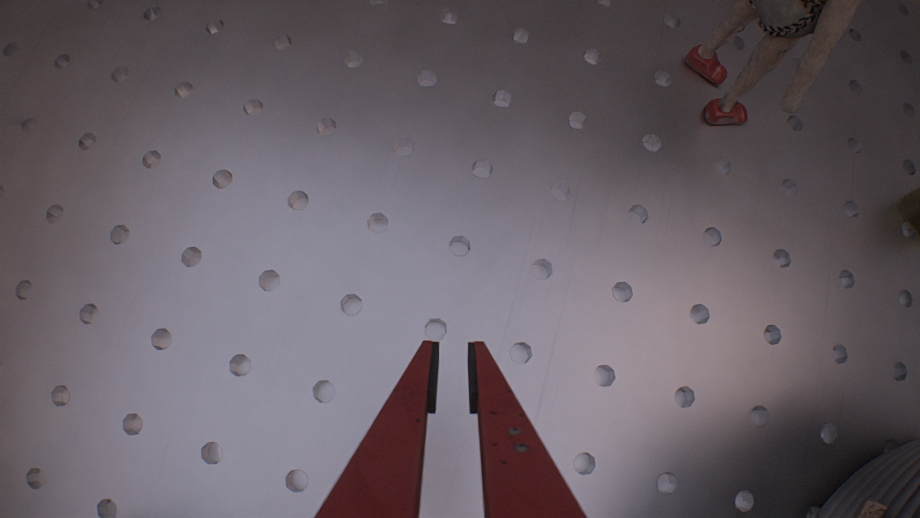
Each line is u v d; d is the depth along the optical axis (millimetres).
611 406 329
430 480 313
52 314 318
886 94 400
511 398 134
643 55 389
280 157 352
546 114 372
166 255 332
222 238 337
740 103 379
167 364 317
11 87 352
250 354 322
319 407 318
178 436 308
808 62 277
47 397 306
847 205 381
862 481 298
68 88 354
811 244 364
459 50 379
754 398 336
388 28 380
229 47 369
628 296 354
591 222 356
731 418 332
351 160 355
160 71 361
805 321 351
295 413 316
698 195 366
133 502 297
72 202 335
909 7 427
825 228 368
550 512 92
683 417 331
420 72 373
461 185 356
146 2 374
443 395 325
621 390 332
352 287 336
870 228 371
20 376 307
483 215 352
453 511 309
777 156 378
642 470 322
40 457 297
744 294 352
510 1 392
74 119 349
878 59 408
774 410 335
